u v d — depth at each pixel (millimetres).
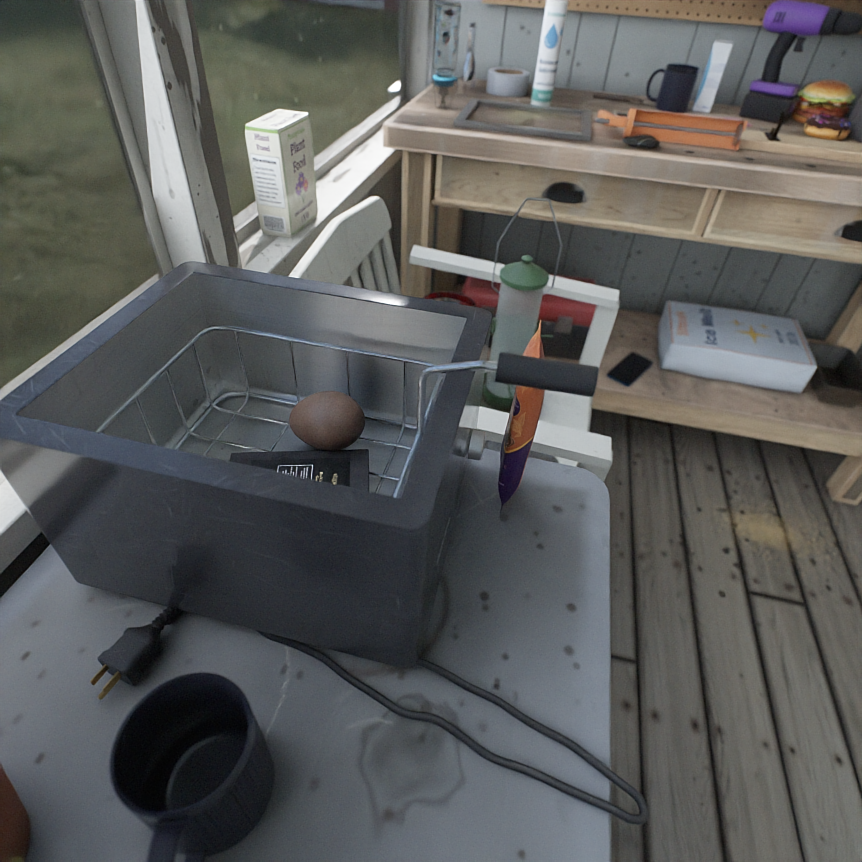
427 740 426
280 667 462
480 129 1220
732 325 1685
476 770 412
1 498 521
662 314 1981
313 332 561
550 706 449
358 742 422
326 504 336
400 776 407
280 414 604
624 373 1642
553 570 545
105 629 479
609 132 1256
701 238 1286
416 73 1691
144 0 581
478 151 1212
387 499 341
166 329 524
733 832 1018
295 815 386
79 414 439
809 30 1282
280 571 393
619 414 1902
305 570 384
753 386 1640
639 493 1634
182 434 573
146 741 361
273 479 349
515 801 398
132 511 388
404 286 1522
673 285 1905
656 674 1231
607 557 560
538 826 388
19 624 479
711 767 1097
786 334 1660
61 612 488
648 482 1669
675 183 1164
